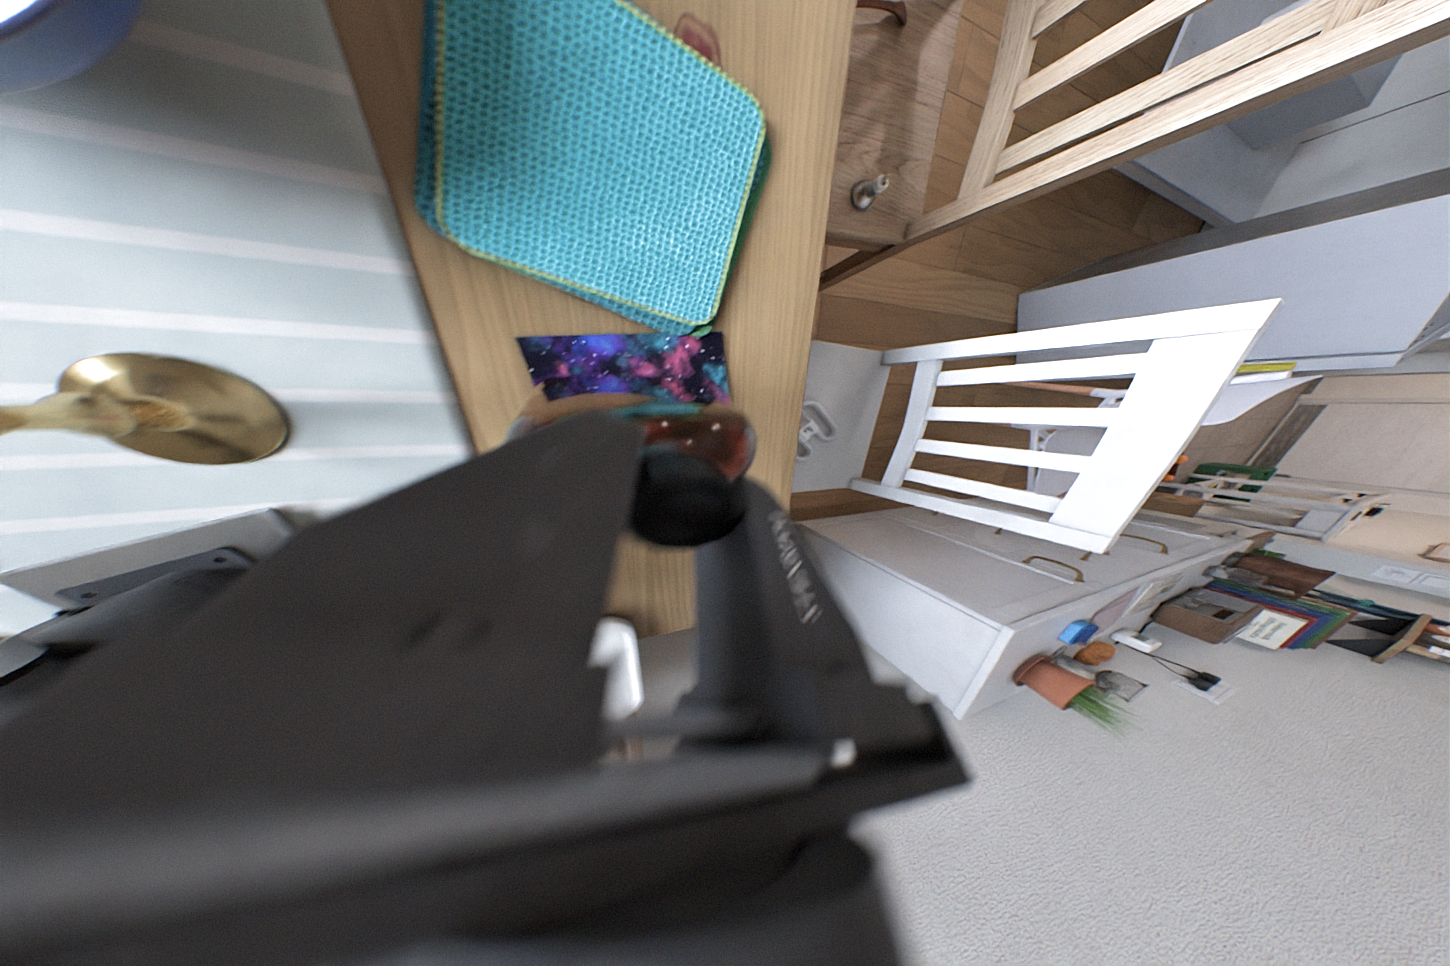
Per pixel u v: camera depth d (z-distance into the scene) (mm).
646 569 411
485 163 213
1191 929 532
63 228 176
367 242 215
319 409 242
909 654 991
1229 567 1165
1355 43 295
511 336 264
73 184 172
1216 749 815
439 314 243
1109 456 493
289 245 205
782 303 329
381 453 266
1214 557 1105
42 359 191
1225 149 1123
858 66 494
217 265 199
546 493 56
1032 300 1319
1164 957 505
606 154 231
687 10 222
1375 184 1209
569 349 279
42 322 186
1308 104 998
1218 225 1334
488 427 285
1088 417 505
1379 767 778
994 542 1207
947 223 572
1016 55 469
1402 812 691
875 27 481
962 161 1041
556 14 198
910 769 67
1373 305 823
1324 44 304
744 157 259
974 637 806
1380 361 863
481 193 218
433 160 207
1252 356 1009
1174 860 614
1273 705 939
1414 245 746
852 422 786
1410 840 646
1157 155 1032
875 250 687
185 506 239
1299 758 796
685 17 223
